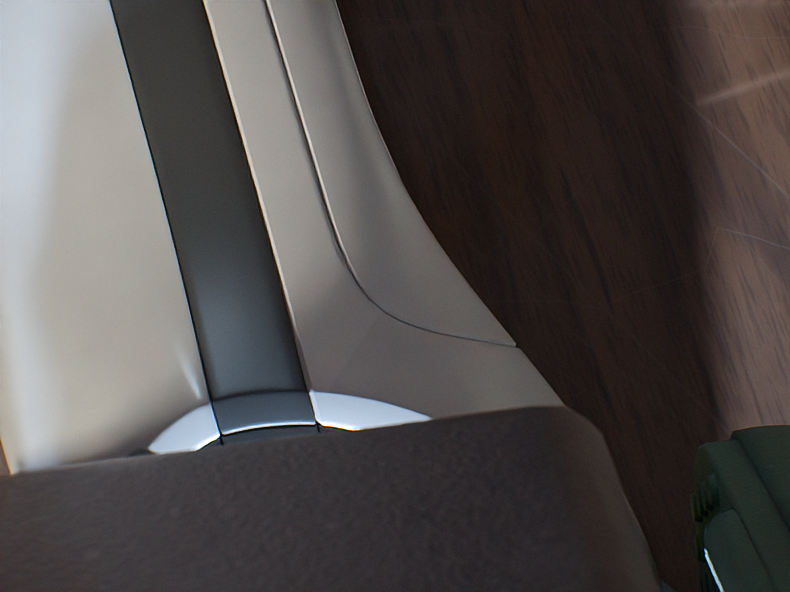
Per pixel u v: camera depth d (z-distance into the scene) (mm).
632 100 243
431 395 178
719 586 165
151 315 182
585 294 241
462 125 243
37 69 189
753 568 159
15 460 187
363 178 191
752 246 241
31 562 88
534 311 241
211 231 185
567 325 241
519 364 187
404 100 243
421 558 83
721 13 243
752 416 239
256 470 96
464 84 243
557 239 241
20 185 188
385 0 244
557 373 240
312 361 178
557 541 83
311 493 92
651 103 243
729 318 240
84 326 183
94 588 84
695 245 241
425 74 243
